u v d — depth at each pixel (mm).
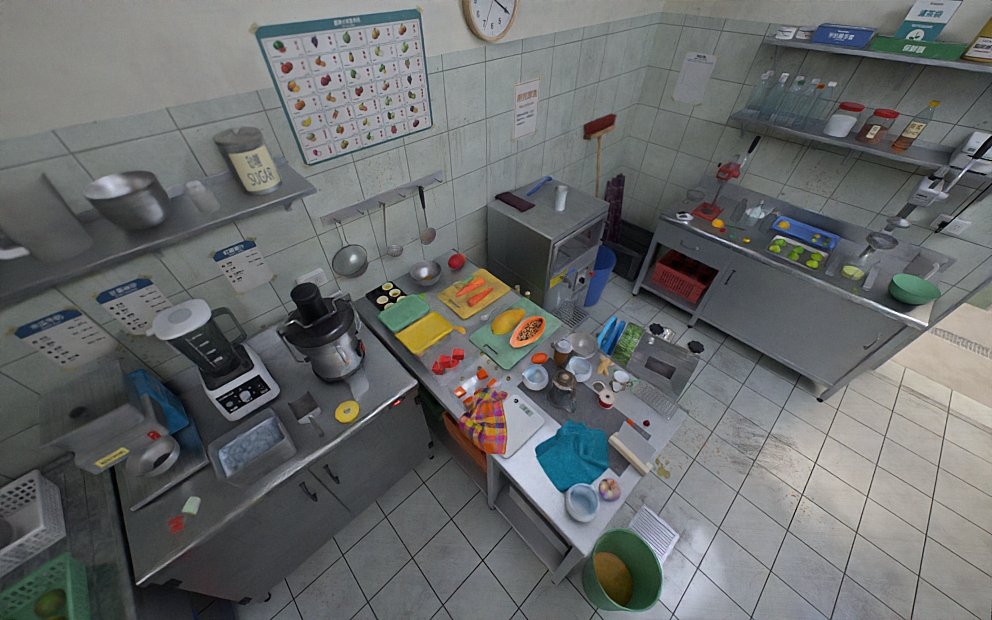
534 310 1812
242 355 1397
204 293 1379
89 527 1163
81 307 1149
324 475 1431
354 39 1285
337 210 1571
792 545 1826
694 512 1933
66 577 999
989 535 1854
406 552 1811
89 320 1180
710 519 1910
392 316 1675
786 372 2559
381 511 1942
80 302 1141
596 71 2301
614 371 1551
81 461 1039
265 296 1554
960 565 1765
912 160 1809
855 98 1998
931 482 2036
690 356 2056
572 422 1394
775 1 2040
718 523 1897
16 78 851
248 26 1079
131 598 1029
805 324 2240
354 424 1398
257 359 1447
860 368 2118
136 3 915
